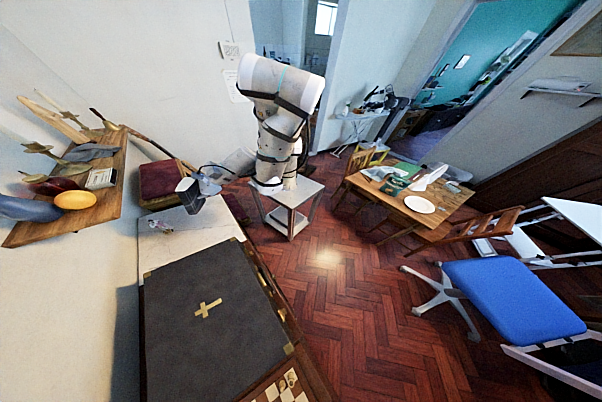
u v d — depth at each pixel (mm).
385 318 1095
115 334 439
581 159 1216
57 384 304
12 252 351
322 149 2859
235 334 391
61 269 413
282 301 570
